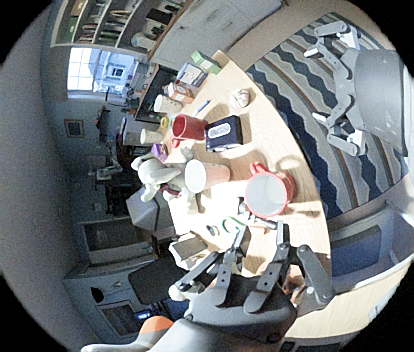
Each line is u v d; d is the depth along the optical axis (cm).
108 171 203.9
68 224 217.3
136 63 119.9
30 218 58.9
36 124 78.9
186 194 42.6
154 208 109.1
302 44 56.1
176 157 58.9
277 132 26.7
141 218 104.9
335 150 58.5
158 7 60.0
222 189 39.6
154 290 73.9
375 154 33.1
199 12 62.4
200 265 11.2
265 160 29.4
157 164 39.8
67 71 75.9
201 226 47.2
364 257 21.2
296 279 14.9
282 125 25.6
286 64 74.4
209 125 38.6
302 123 75.5
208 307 6.1
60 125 143.8
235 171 36.0
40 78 47.8
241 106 32.0
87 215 300.4
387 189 23.7
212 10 60.9
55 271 69.7
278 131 26.5
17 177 42.3
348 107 6.2
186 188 42.7
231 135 32.9
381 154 28.6
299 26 48.6
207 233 44.8
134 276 83.6
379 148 29.7
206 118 44.0
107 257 260.3
